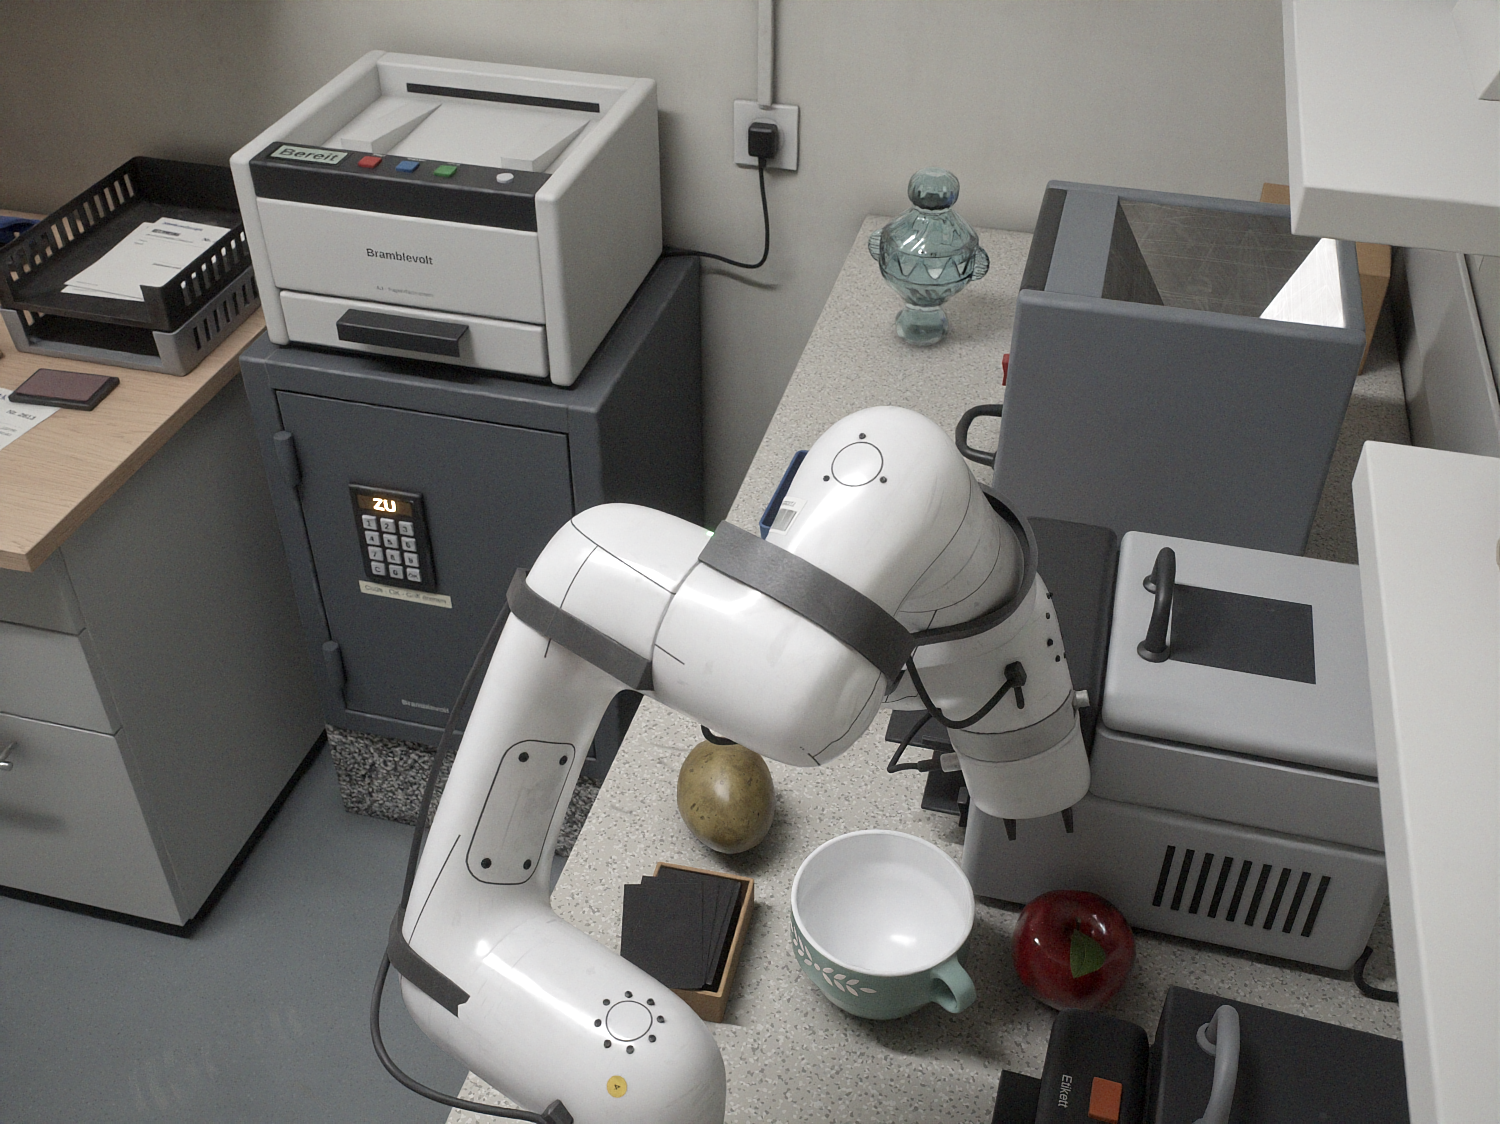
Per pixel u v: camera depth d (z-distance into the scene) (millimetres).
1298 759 905
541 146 1761
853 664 619
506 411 1751
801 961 960
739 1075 954
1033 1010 993
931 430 647
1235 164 1787
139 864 2029
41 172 2249
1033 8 1738
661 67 1898
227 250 1963
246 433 2044
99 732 1874
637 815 1126
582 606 659
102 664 1816
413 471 1848
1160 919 1018
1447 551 534
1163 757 930
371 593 1998
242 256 2001
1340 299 1219
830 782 1153
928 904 1016
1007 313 1735
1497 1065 371
